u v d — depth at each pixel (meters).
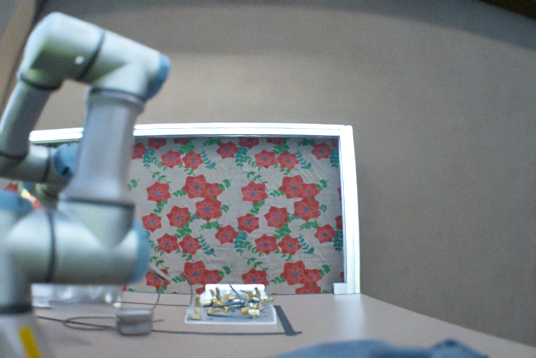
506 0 1.454
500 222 1.234
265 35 1.316
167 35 1.285
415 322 0.556
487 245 1.209
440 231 1.204
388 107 1.290
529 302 1.174
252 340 0.493
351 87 1.294
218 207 1.092
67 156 0.441
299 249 1.084
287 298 0.972
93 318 0.566
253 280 1.053
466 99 1.338
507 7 1.517
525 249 1.221
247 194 1.107
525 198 1.268
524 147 1.322
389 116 1.281
